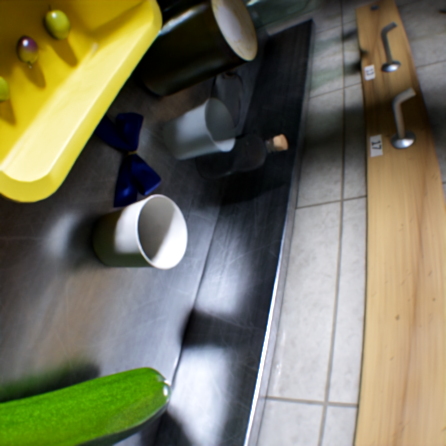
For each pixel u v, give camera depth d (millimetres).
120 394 223
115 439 213
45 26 254
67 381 243
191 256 380
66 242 262
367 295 278
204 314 358
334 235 351
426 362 223
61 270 255
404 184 317
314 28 612
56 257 253
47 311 241
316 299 322
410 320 247
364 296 298
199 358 330
